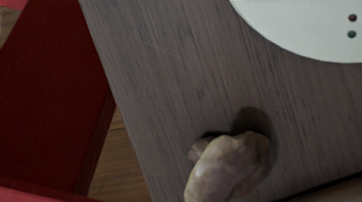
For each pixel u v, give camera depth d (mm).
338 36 525
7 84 875
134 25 583
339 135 595
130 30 584
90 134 835
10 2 1505
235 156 571
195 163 599
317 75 580
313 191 615
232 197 602
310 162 606
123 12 580
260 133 602
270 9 524
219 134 607
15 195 672
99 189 1650
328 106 588
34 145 811
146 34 584
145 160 623
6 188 672
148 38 585
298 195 618
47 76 895
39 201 671
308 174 610
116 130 1595
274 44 575
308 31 527
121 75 599
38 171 785
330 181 610
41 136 822
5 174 776
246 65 584
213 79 591
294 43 531
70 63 919
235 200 626
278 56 578
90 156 861
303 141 600
